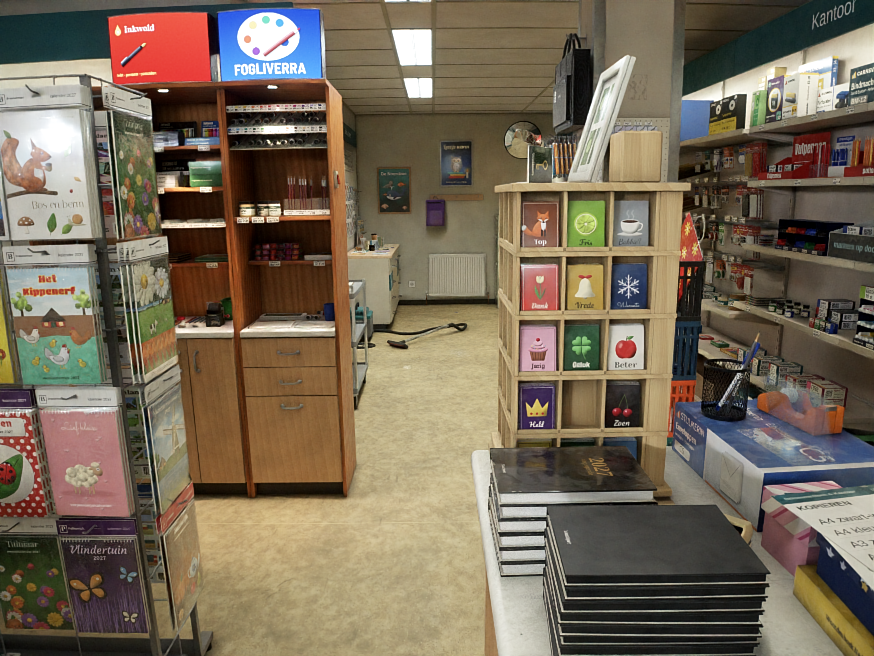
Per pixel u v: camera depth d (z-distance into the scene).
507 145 8.480
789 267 3.709
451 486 3.383
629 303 0.953
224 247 3.398
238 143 2.955
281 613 2.339
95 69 3.280
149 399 1.513
